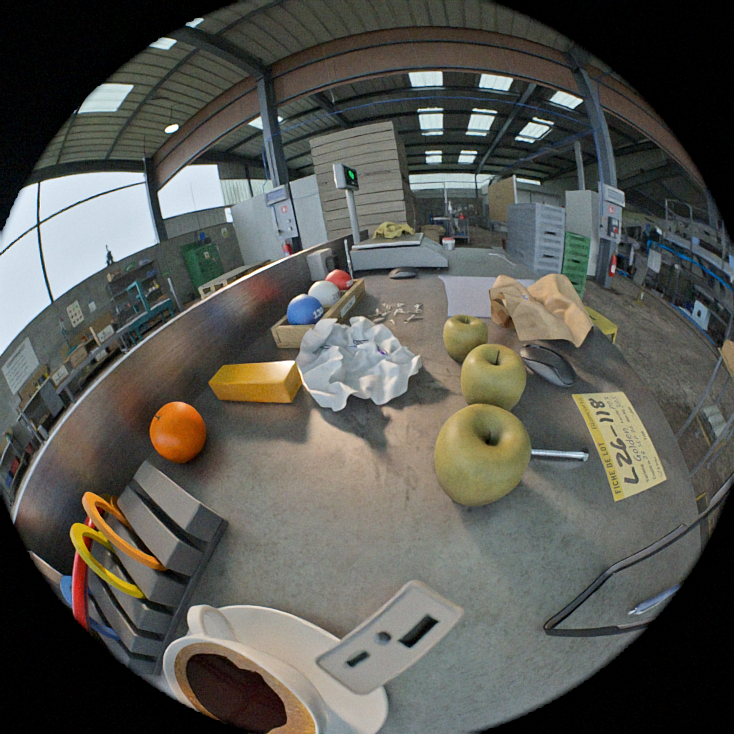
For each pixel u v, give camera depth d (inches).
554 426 7.57
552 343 12.14
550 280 13.53
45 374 68.58
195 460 8.73
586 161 205.95
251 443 9.45
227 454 9.00
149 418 9.25
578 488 5.17
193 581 3.94
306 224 294.18
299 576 4.85
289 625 3.19
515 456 4.67
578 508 4.61
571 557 3.44
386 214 91.00
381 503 6.74
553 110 110.33
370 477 7.61
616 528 3.23
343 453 8.61
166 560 3.44
